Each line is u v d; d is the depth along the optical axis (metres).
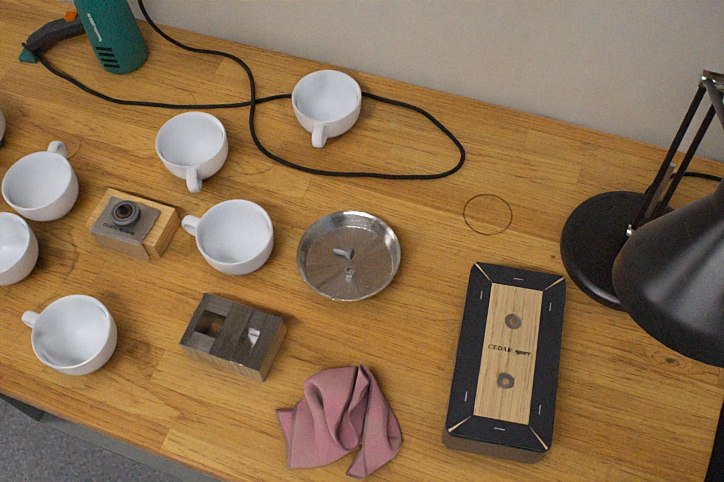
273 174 0.983
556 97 0.999
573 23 0.880
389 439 0.786
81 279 0.914
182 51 1.105
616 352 0.839
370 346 0.855
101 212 0.916
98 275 0.916
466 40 0.967
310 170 0.978
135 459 1.567
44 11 1.165
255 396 0.830
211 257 0.889
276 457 0.794
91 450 1.697
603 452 0.782
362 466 0.782
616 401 0.810
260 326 0.830
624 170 0.965
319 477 0.781
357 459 0.787
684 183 0.951
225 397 0.830
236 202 0.888
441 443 0.795
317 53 1.095
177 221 0.939
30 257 0.875
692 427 0.791
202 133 0.987
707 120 0.716
